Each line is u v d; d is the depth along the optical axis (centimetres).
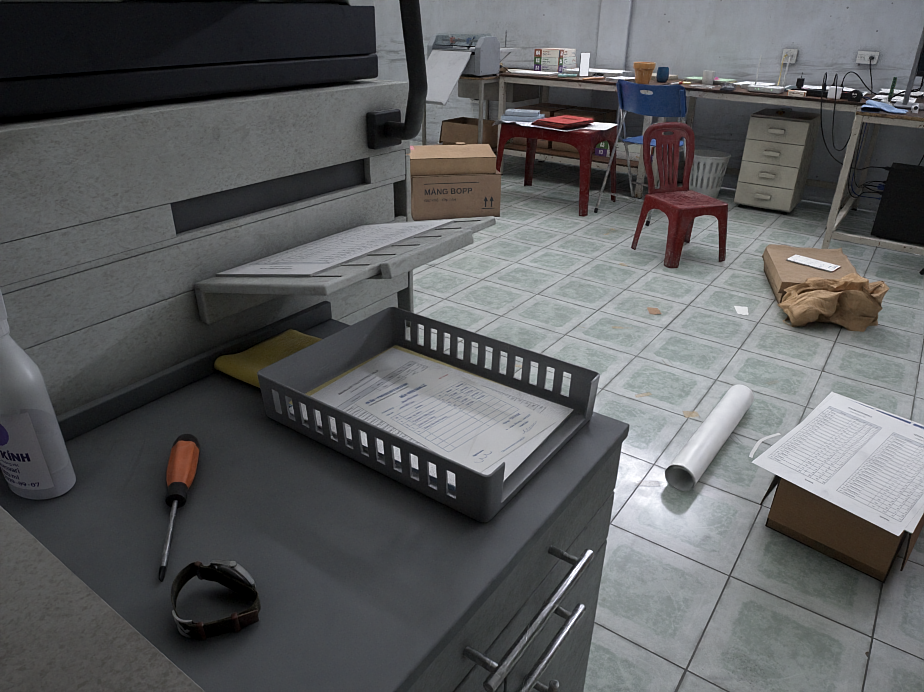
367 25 107.5
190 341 93.1
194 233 88.8
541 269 326.0
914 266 340.2
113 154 76.9
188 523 65.6
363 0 105.2
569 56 498.0
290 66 98.0
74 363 80.1
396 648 53.1
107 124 75.4
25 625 35.3
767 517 167.2
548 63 490.9
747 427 203.9
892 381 230.9
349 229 111.6
